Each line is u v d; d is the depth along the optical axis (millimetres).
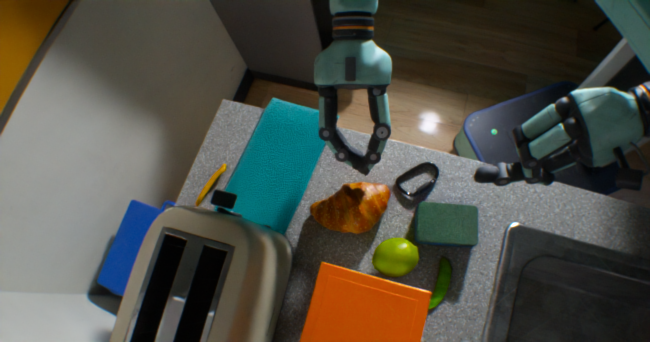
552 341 613
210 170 648
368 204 533
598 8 1663
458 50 1691
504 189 558
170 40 1161
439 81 1649
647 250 488
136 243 1018
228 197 447
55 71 792
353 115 1656
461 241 512
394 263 489
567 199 537
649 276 473
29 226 822
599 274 512
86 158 958
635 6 509
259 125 661
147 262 405
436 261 538
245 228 407
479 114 1290
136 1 970
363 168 525
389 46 1756
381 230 566
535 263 573
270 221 594
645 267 478
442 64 1678
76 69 849
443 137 1554
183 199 636
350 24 442
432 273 533
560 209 533
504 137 1247
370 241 563
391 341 394
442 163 588
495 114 1281
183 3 1165
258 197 611
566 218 527
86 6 819
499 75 1615
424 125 1587
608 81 949
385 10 1836
